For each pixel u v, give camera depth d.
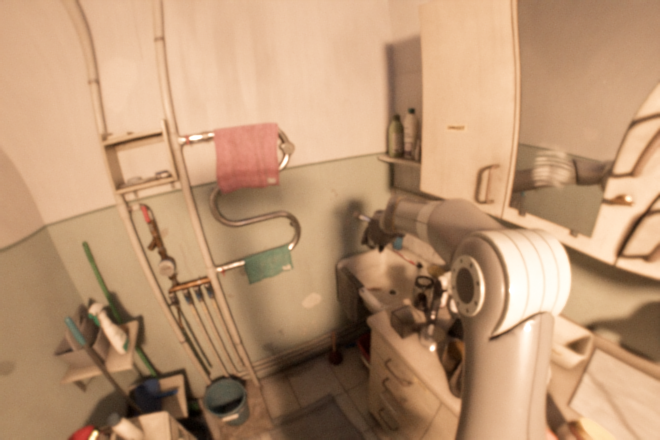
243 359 1.365
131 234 0.914
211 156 1.030
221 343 1.290
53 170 0.731
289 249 1.244
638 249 0.305
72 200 0.806
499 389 0.171
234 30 0.886
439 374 0.686
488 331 0.189
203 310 1.179
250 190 1.156
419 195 1.327
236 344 1.303
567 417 0.452
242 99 1.006
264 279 1.348
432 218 0.330
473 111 0.580
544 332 0.167
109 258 0.952
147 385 1.027
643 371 0.527
